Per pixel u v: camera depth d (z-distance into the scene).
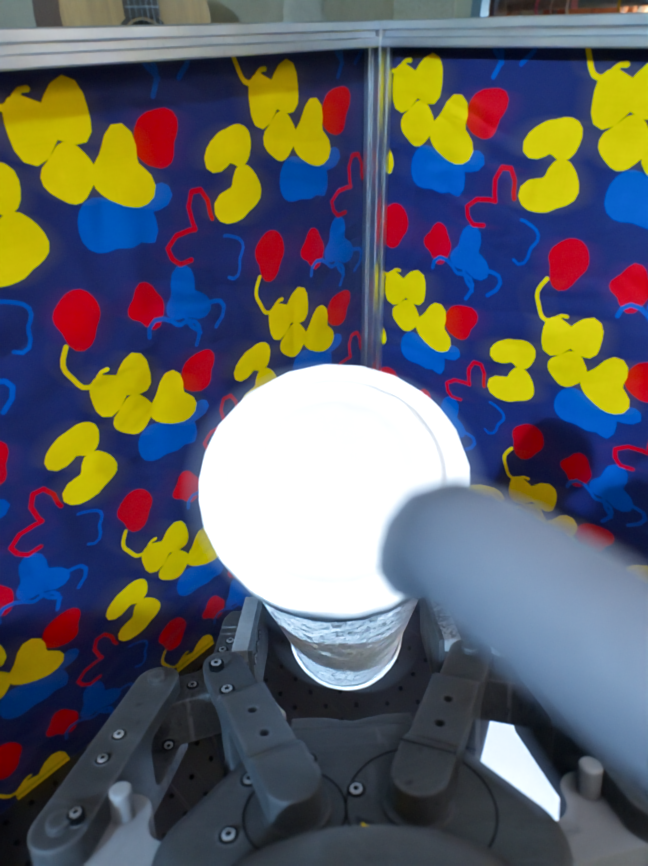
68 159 0.388
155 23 0.945
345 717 0.657
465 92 0.508
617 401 0.539
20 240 0.386
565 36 0.422
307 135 0.527
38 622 0.522
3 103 0.349
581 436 0.582
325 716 0.659
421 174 0.574
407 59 0.531
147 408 0.517
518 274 0.550
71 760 0.625
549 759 0.154
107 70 0.384
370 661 0.254
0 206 0.369
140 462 0.535
